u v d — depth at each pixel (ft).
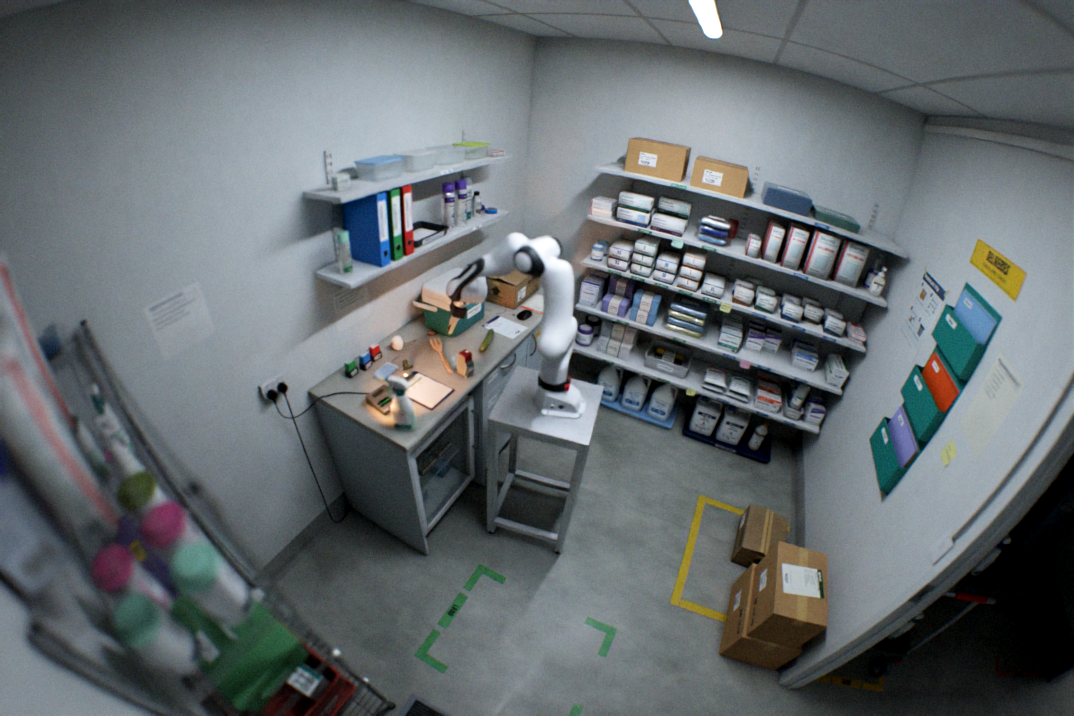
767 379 8.629
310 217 4.785
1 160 1.342
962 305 3.682
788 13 3.034
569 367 11.527
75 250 2.312
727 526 7.356
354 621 5.374
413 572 6.258
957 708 3.063
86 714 0.604
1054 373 1.832
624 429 9.601
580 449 5.301
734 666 5.009
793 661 4.661
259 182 3.960
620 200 7.690
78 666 0.780
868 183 6.215
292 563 5.987
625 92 7.660
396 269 6.647
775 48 4.790
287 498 5.694
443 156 6.728
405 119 5.631
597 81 7.791
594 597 6.132
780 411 8.166
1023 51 1.089
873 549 4.182
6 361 0.755
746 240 7.863
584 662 5.193
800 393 7.665
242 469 4.789
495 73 7.119
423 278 7.390
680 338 8.303
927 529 3.210
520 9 5.201
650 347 9.522
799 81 6.019
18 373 0.795
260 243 4.245
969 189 3.701
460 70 6.249
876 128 5.675
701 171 6.731
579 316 10.746
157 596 1.779
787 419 7.951
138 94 2.360
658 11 4.335
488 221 7.271
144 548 1.254
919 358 4.631
